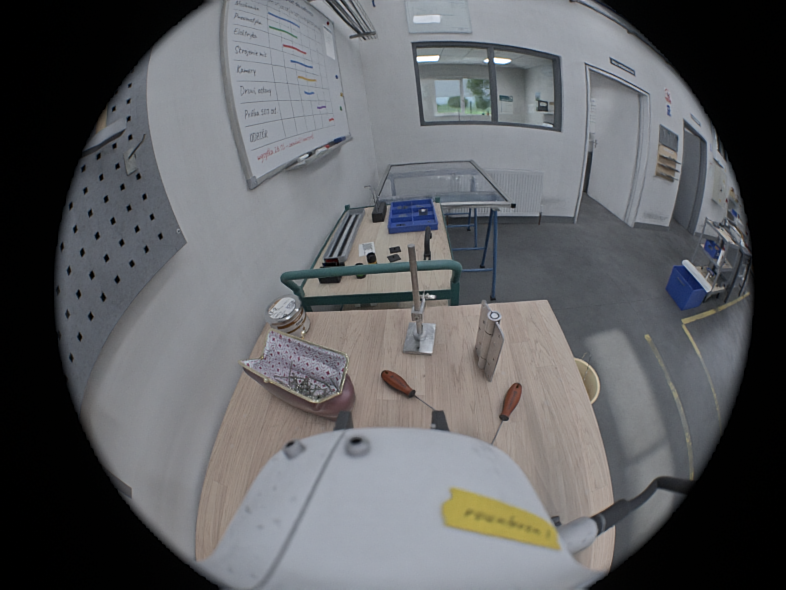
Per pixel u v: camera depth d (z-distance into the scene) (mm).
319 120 980
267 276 678
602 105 2371
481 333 449
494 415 387
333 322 607
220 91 369
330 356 422
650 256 2059
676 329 1254
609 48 1101
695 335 1122
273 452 356
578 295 1769
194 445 313
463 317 576
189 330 375
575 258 2159
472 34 1484
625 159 2342
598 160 3019
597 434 308
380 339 552
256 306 617
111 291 173
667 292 1586
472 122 2162
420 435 51
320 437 52
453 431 376
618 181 2656
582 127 1947
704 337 1055
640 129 1809
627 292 1697
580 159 2200
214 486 280
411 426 392
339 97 1225
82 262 110
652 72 981
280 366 488
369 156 2148
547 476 281
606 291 1752
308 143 894
